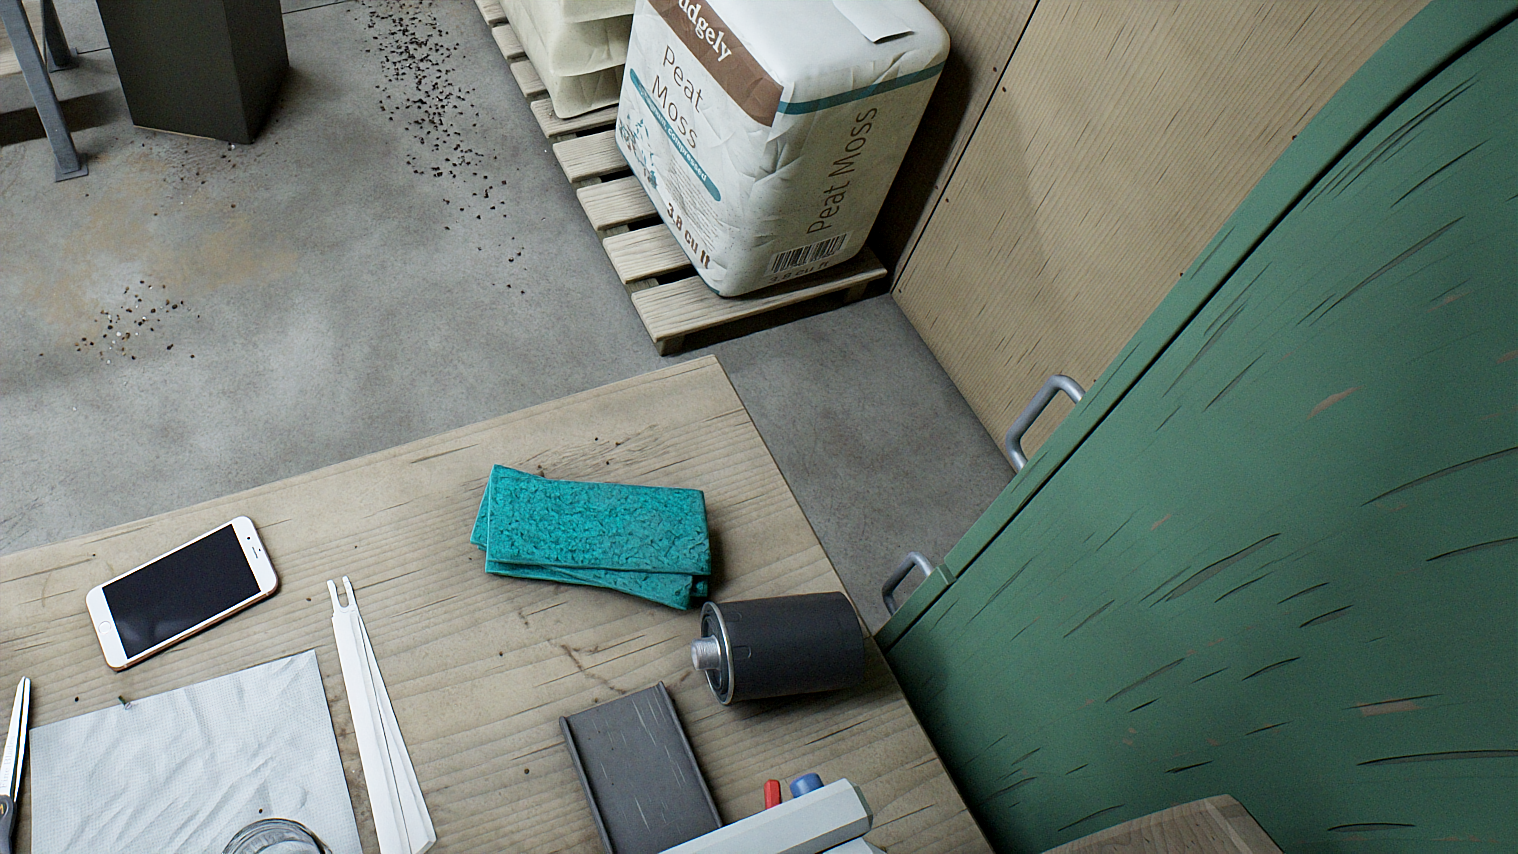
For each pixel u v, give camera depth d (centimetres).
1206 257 55.0
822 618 83.2
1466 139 42.9
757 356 204.6
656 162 206.8
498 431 103.4
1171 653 62.9
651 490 95.4
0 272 219.6
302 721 84.6
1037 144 166.2
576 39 224.3
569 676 87.2
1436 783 53.2
